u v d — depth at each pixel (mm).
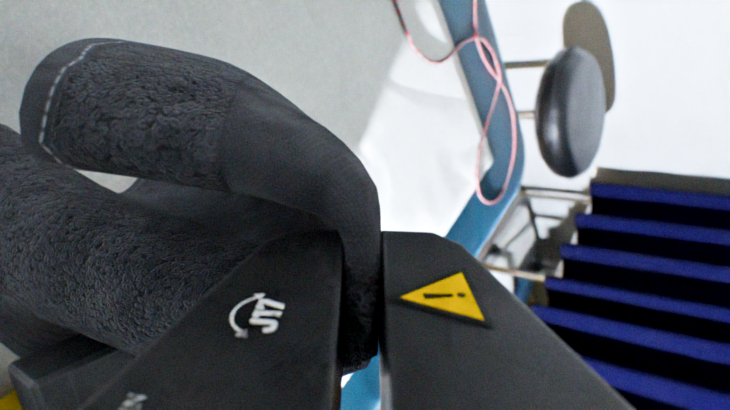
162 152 92
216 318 77
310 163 93
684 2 1258
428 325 77
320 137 99
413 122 487
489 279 88
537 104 1199
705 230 1354
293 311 79
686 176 1586
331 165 94
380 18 438
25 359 148
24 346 190
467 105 554
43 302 131
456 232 568
